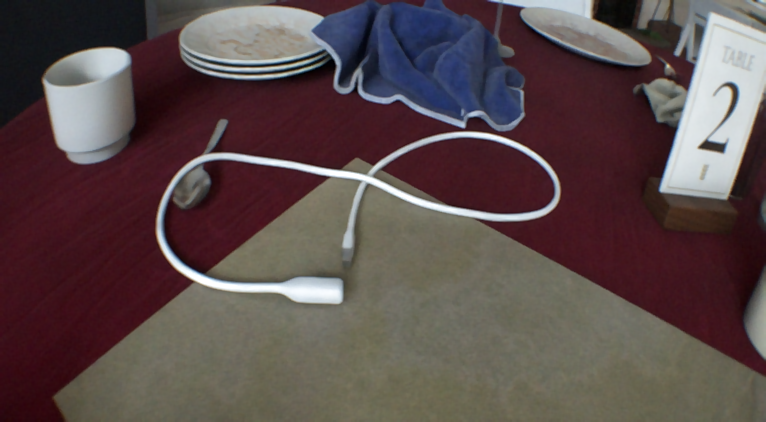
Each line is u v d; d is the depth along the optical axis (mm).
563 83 666
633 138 554
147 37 868
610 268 351
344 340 272
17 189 333
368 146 449
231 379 241
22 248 285
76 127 349
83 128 352
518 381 262
